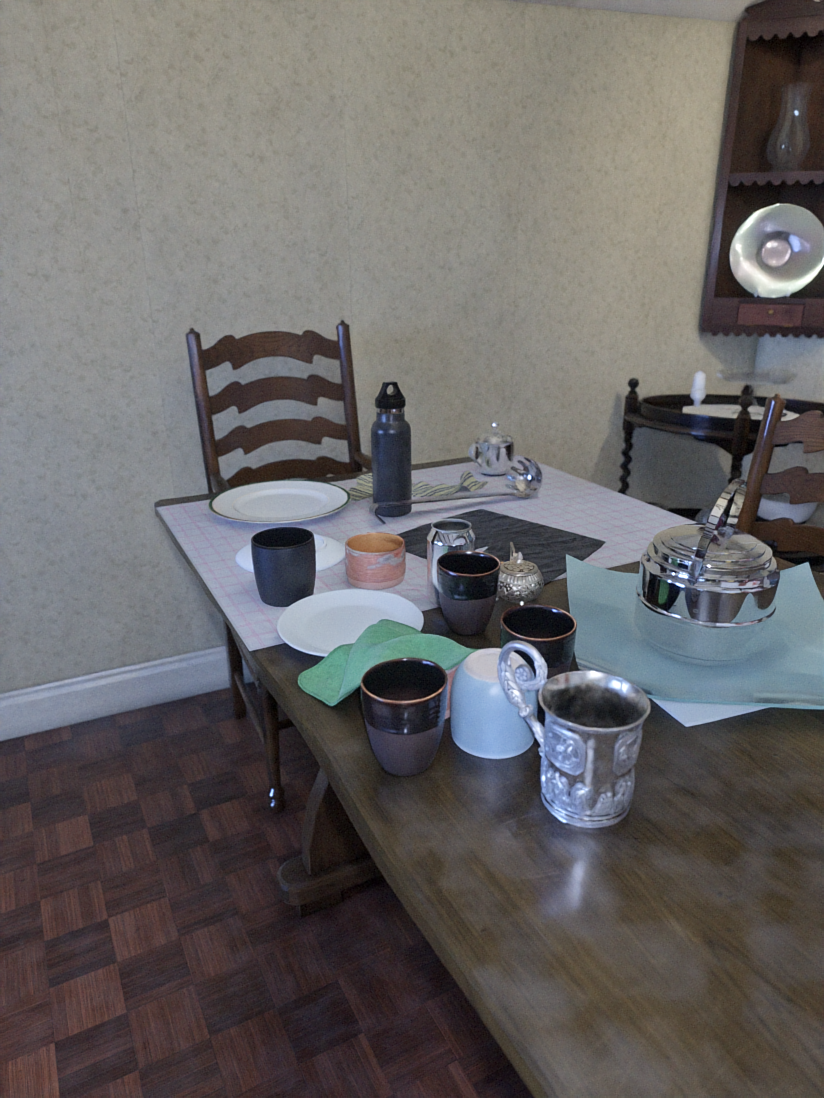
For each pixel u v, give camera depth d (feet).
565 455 8.600
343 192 6.632
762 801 2.282
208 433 6.218
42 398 6.140
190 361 6.082
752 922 1.873
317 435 6.783
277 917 5.008
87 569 6.729
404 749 2.310
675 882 1.993
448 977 4.586
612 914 1.899
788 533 5.052
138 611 7.051
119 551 6.798
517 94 7.017
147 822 5.850
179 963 4.689
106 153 5.790
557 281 7.832
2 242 5.688
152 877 5.335
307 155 6.409
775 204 8.691
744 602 2.781
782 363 9.073
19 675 6.771
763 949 1.801
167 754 6.640
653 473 9.266
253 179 6.289
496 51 6.808
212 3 5.772
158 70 5.762
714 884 1.986
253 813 5.936
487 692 2.412
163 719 7.138
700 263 8.547
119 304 6.160
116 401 6.386
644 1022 1.633
